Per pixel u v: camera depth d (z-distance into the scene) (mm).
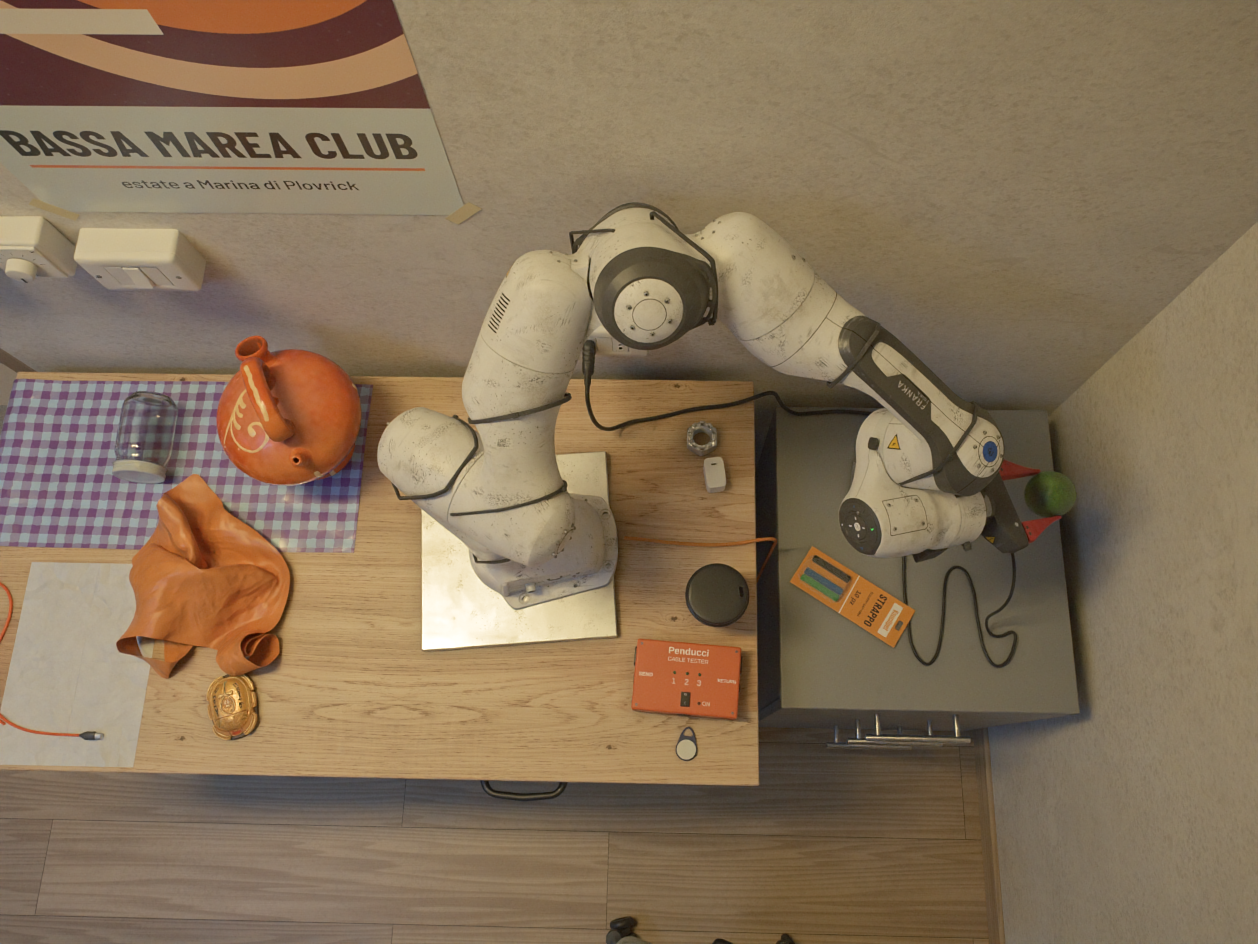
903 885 2048
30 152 1065
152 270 1225
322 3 849
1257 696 1135
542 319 1003
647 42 887
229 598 1436
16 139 1043
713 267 971
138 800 2121
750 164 1061
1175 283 1293
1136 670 1426
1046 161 1045
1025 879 1849
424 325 1461
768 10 847
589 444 1546
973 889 2044
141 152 1061
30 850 2094
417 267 1293
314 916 2047
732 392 1569
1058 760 1703
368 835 2093
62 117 1006
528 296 998
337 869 2073
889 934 2021
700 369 1598
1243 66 902
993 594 1566
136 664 1453
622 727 1416
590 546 1414
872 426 1171
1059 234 1184
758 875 2058
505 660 1447
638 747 1407
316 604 1476
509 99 966
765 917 2034
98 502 1528
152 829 2103
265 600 1471
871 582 1575
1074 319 1399
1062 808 1683
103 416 1569
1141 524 1418
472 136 1024
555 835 2087
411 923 2040
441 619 1452
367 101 972
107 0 851
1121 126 987
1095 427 1575
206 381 1586
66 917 2053
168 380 1589
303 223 1194
